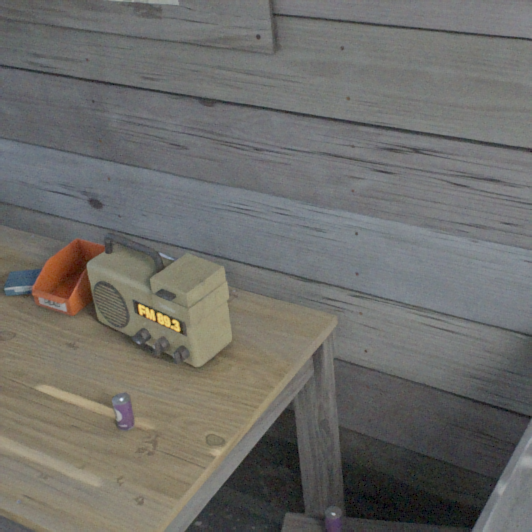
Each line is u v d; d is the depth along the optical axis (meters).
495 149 1.719
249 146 2.014
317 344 1.981
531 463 1.418
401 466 2.222
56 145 2.332
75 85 2.201
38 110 2.307
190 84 2.020
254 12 1.835
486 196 1.772
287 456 2.421
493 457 2.061
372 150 1.856
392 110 1.792
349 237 1.987
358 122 1.862
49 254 2.363
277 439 2.411
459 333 1.953
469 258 1.855
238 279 2.217
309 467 2.222
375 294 2.022
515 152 1.702
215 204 2.144
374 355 2.104
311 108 1.886
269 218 2.079
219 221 2.162
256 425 1.891
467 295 1.899
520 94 1.646
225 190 2.108
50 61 2.207
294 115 1.919
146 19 1.983
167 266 1.970
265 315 2.061
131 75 2.096
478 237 1.823
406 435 2.167
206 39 1.926
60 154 2.339
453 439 2.098
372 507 2.341
